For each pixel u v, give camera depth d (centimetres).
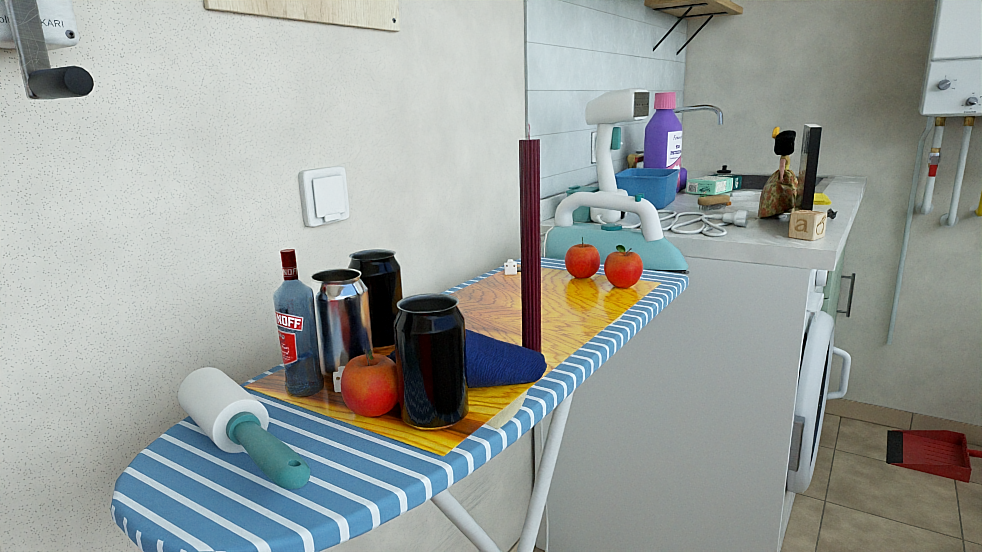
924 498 182.5
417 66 104.5
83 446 66.7
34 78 50.5
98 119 63.9
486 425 57.9
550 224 141.9
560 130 150.2
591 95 162.7
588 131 164.0
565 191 158.6
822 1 202.0
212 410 53.7
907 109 196.8
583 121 160.6
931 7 187.4
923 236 202.9
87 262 64.7
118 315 68.1
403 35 100.7
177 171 71.6
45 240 61.2
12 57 57.1
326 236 92.2
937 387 211.4
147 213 69.3
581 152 161.9
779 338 118.7
